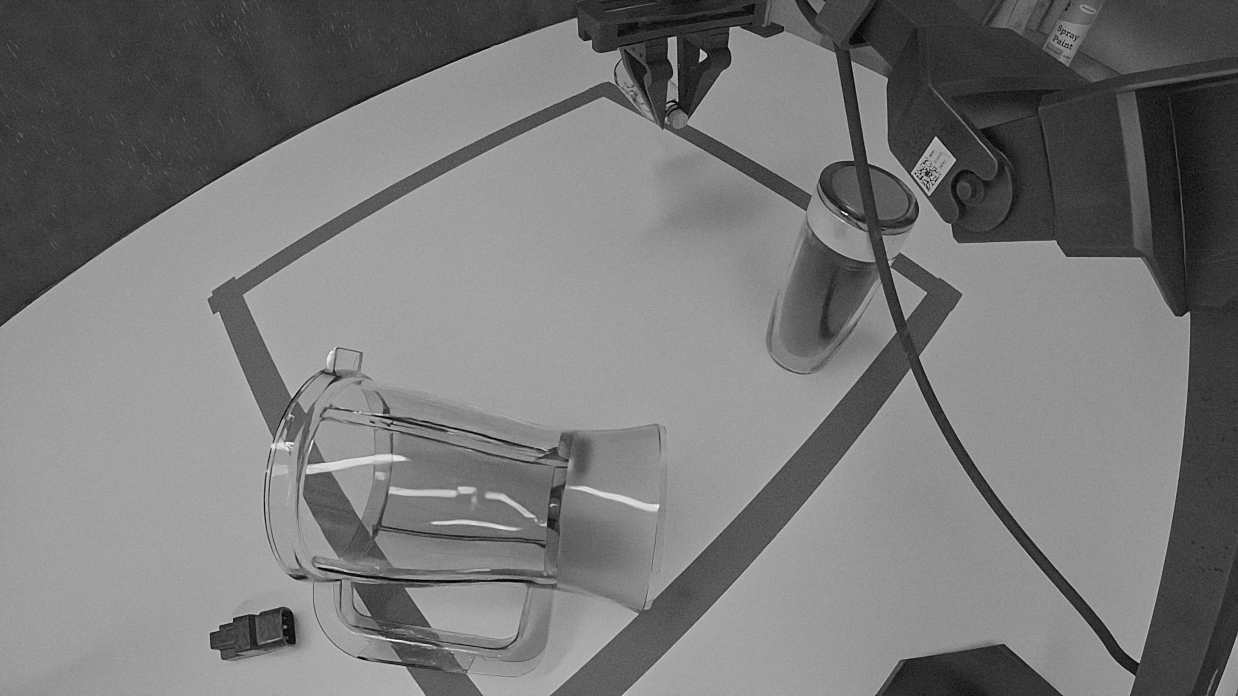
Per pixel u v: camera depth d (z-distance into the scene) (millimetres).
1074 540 349
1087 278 525
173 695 270
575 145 617
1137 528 351
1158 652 117
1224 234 82
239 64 531
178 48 464
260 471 373
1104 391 433
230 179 594
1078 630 308
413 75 729
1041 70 142
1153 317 495
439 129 641
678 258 511
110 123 450
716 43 366
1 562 300
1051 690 278
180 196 569
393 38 665
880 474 387
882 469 389
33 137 389
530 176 581
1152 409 421
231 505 355
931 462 392
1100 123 88
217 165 589
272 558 335
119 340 442
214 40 488
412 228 531
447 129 640
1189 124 83
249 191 577
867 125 677
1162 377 444
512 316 466
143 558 322
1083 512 363
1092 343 468
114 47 405
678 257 511
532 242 519
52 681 257
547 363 439
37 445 367
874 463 392
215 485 363
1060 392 432
